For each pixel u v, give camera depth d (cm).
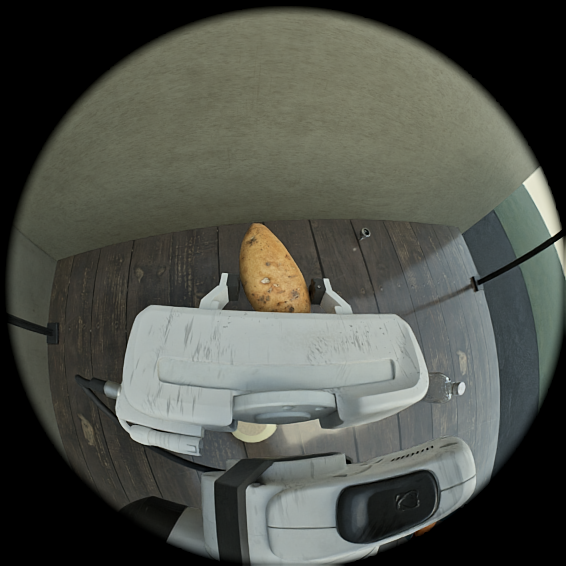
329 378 11.1
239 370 10.8
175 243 46.5
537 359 152.5
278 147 59.2
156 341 10.7
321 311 46.3
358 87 38.4
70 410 26.6
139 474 26.1
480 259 176.2
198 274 44.9
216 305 14.4
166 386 9.0
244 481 5.1
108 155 40.1
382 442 37.5
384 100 42.0
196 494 27.5
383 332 13.6
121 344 36.5
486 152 54.3
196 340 11.4
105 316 37.6
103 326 36.8
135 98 28.0
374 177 78.3
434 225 64.0
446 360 46.8
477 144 51.4
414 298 51.5
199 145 51.3
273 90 38.8
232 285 16.2
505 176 67.0
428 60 23.2
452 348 48.4
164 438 7.9
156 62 20.9
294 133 54.6
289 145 59.1
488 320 54.9
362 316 14.5
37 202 34.7
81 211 53.8
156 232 85.3
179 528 6.0
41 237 50.3
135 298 40.5
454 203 99.7
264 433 28.8
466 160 63.0
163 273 43.6
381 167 72.4
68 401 27.3
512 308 166.2
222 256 47.2
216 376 10.3
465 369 46.7
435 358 46.5
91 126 27.5
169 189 64.6
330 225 54.7
